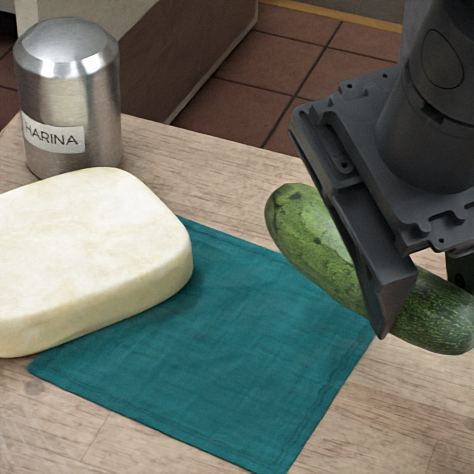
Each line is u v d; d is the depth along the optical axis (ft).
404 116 1.850
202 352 2.481
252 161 2.956
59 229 2.582
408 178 1.925
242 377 2.435
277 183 2.896
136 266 2.509
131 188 2.696
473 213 1.953
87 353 2.472
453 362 2.486
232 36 8.587
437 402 2.406
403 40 6.716
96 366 2.447
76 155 2.806
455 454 2.311
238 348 2.492
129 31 7.064
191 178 2.902
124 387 2.408
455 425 2.364
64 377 2.423
